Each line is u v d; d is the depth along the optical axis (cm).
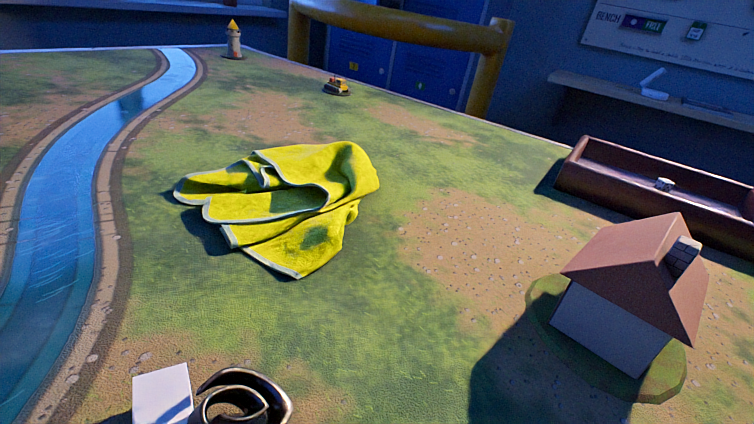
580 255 27.2
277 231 30.7
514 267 34.1
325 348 23.1
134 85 58.3
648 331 23.2
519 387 23.2
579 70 186.0
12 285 23.1
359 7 106.0
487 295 30.1
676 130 176.9
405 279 30.0
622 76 178.6
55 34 127.0
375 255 32.0
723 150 171.5
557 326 27.4
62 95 50.0
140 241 28.5
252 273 27.6
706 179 56.2
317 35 240.3
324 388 20.9
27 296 22.7
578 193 50.2
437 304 28.2
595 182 48.5
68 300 22.9
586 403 23.0
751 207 51.1
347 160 39.0
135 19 146.3
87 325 21.7
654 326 22.3
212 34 176.9
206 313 23.9
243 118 54.3
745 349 29.9
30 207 29.6
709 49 158.8
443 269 32.0
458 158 55.5
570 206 47.7
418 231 36.4
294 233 31.0
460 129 68.4
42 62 60.1
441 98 179.4
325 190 32.2
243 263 28.4
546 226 41.9
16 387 18.2
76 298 23.1
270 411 18.1
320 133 54.5
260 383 18.3
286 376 21.1
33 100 47.0
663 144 181.5
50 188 32.2
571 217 45.0
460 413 21.0
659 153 183.7
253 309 24.8
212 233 30.8
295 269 27.9
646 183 57.6
